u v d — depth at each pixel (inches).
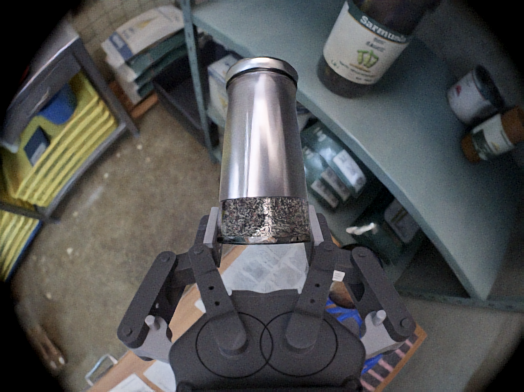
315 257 5.08
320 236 5.66
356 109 14.96
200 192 48.84
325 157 21.97
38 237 40.08
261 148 5.41
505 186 16.83
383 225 25.54
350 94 14.26
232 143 5.68
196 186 48.94
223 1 15.60
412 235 25.87
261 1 16.13
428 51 18.40
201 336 3.60
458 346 14.34
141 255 44.56
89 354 37.32
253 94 5.66
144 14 35.85
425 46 18.53
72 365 35.29
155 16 36.17
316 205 29.90
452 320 17.43
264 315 4.01
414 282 27.99
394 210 26.07
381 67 11.40
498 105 12.70
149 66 41.26
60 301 38.52
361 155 15.12
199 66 23.57
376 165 14.67
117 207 45.43
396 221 25.83
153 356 3.46
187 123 43.64
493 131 12.24
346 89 13.82
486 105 13.49
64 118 31.14
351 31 9.85
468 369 11.46
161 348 3.53
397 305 4.01
